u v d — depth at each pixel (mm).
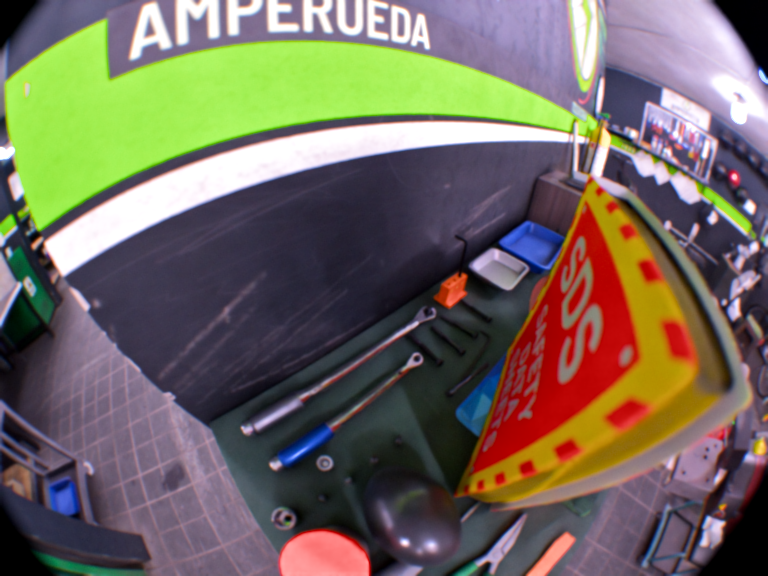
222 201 194
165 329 205
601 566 313
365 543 179
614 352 85
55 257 98
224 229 208
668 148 1544
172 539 497
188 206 175
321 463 259
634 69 1360
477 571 149
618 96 1860
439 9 200
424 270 486
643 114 1687
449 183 398
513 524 185
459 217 476
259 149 192
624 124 2008
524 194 680
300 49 159
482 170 448
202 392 273
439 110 299
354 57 192
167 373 225
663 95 1263
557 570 117
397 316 467
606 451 73
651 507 415
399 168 312
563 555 132
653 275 68
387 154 287
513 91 384
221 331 256
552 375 156
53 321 1337
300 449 263
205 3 86
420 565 132
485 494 191
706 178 1211
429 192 376
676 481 95
